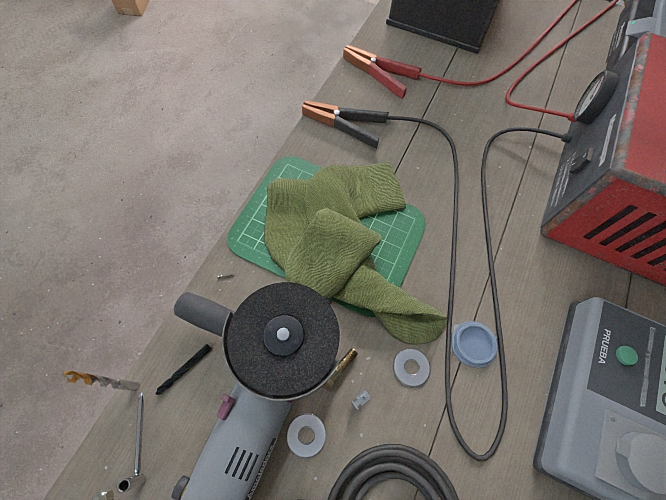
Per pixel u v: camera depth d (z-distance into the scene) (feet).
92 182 5.178
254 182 5.269
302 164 1.852
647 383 1.308
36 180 5.159
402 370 1.486
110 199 5.084
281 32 6.465
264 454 1.230
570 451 1.218
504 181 1.864
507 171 1.888
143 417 1.396
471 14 2.039
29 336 4.350
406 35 2.249
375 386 1.467
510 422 1.433
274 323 1.281
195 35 6.363
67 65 5.998
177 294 4.605
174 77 5.979
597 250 1.624
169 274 4.701
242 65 6.132
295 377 1.229
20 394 4.108
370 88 2.074
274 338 1.261
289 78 6.057
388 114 2.006
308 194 1.665
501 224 1.768
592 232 1.542
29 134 5.453
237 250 1.661
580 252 1.726
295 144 1.907
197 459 1.349
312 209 1.671
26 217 4.937
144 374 1.455
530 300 1.627
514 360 1.525
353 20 6.648
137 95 5.808
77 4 6.559
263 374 1.231
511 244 1.729
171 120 5.643
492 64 2.179
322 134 1.938
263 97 5.882
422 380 1.474
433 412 1.438
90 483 1.309
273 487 1.324
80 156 5.336
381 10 2.329
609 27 2.342
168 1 6.672
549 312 1.609
